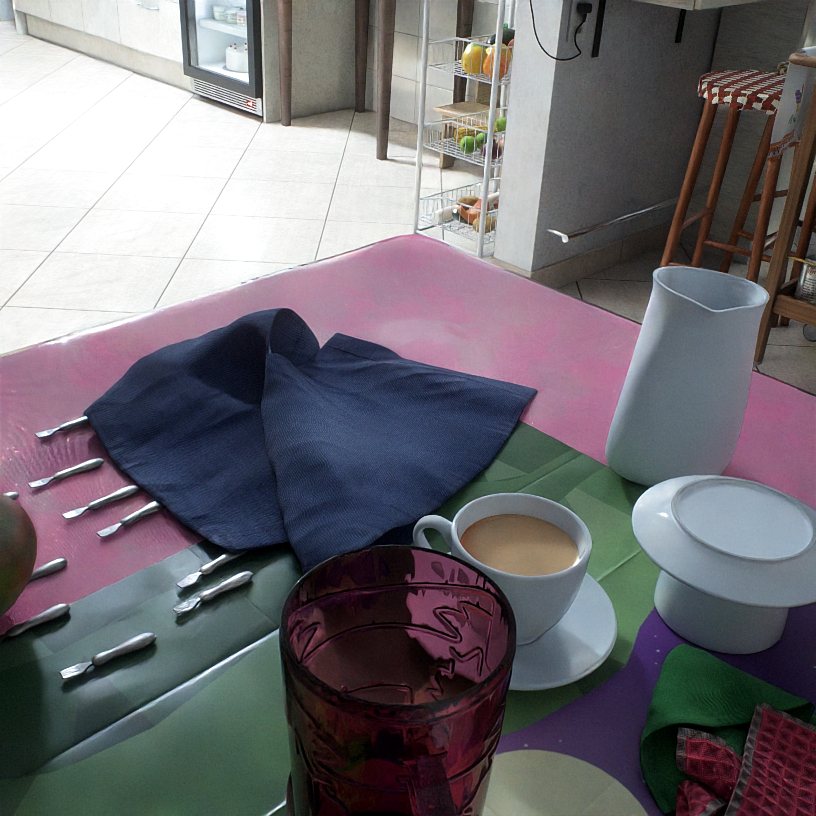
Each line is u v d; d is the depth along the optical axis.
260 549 0.688
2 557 0.571
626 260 3.294
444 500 0.724
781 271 2.376
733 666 0.610
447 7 4.341
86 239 3.255
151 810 0.503
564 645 0.607
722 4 2.562
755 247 2.568
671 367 0.722
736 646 0.614
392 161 4.174
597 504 0.753
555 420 0.861
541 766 0.538
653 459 0.745
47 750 0.533
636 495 0.765
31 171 3.847
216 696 0.571
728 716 0.556
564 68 2.684
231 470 0.767
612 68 2.835
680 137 3.244
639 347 0.752
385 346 0.970
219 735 0.547
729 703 0.563
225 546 0.676
